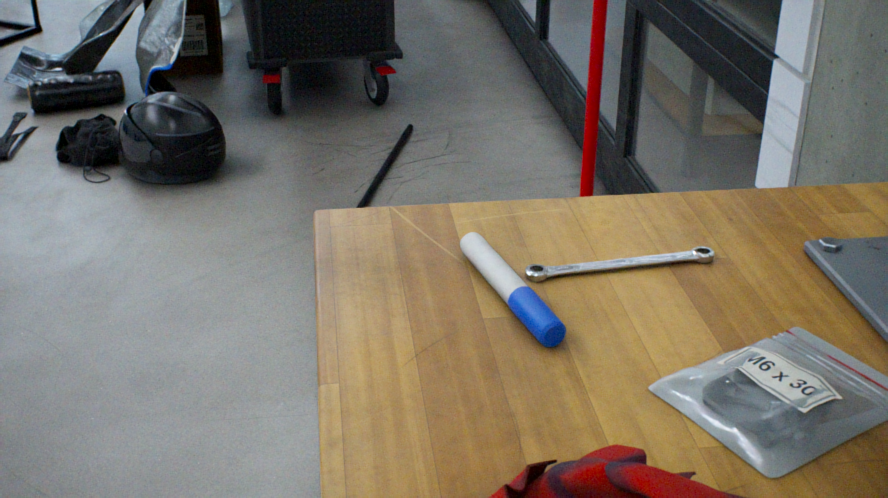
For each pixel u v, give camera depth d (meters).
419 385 0.568
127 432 1.978
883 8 1.157
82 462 1.898
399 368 0.582
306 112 3.525
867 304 0.629
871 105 1.196
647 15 2.490
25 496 1.814
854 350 0.598
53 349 2.231
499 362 0.587
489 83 3.795
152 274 2.526
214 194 2.938
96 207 2.862
